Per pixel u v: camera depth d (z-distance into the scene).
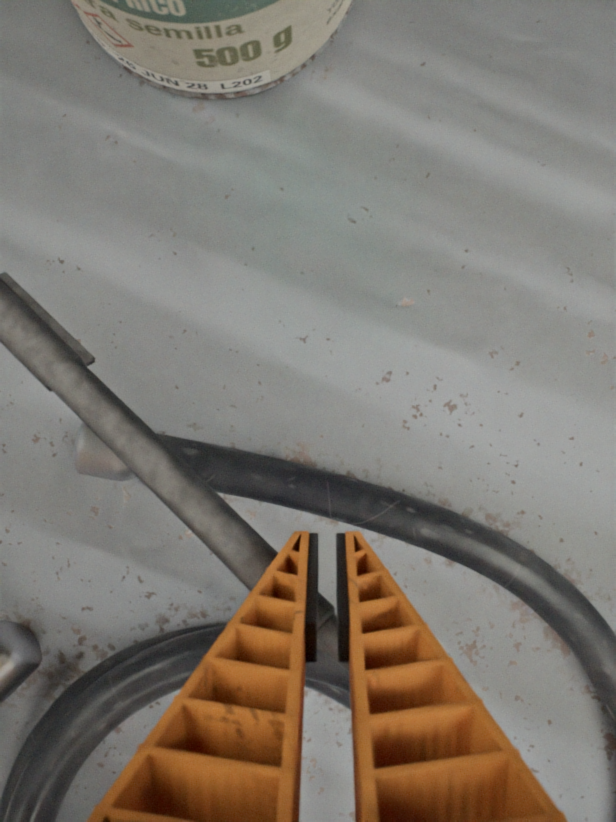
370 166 0.264
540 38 0.263
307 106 0.264
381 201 0.264
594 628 0.252
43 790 0.237
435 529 0.250
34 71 0.264
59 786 0.239
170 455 0.158
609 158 0.264
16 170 0.264
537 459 0.267
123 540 0.268
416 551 0.268
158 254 0.265
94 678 0.254
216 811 0.086
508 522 0.267
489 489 0.267
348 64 0.263
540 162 0.264
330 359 0.266
